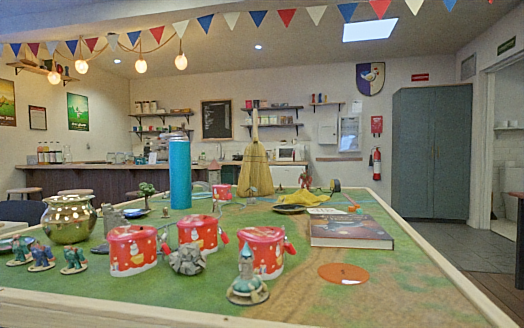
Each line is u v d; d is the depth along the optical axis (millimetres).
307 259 533
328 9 3107
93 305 367
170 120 5801
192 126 5696
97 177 3632
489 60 3617
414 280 443
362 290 413
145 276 469
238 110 5457
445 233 3750
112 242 464
